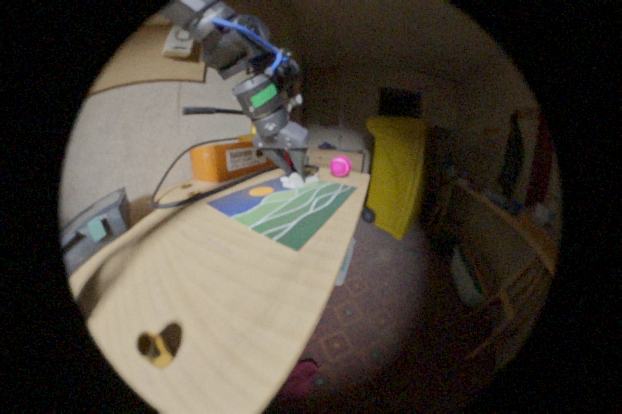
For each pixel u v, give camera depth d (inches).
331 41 42.44
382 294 34.02
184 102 12.42
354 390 12.30
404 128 42.01
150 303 2.18
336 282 36.64
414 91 58.68
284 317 3.16
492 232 26.90
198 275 3.89
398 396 8.32
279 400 10.16
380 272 41.58
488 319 12.99
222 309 3.04
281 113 6.94
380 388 11.49
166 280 3.24
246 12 8.36
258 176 16.71
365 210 68.56
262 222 7.14
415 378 10.86
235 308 3.17
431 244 52.86
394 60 47.57
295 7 17.20
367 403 8.87
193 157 14.32
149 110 7.99
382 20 18.53
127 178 8.26
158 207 7.78
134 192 9.69
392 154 50.35
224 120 20.52
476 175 40.69
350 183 15.11
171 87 9.17
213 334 2.30
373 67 62.17
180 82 9.96
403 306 29.37
